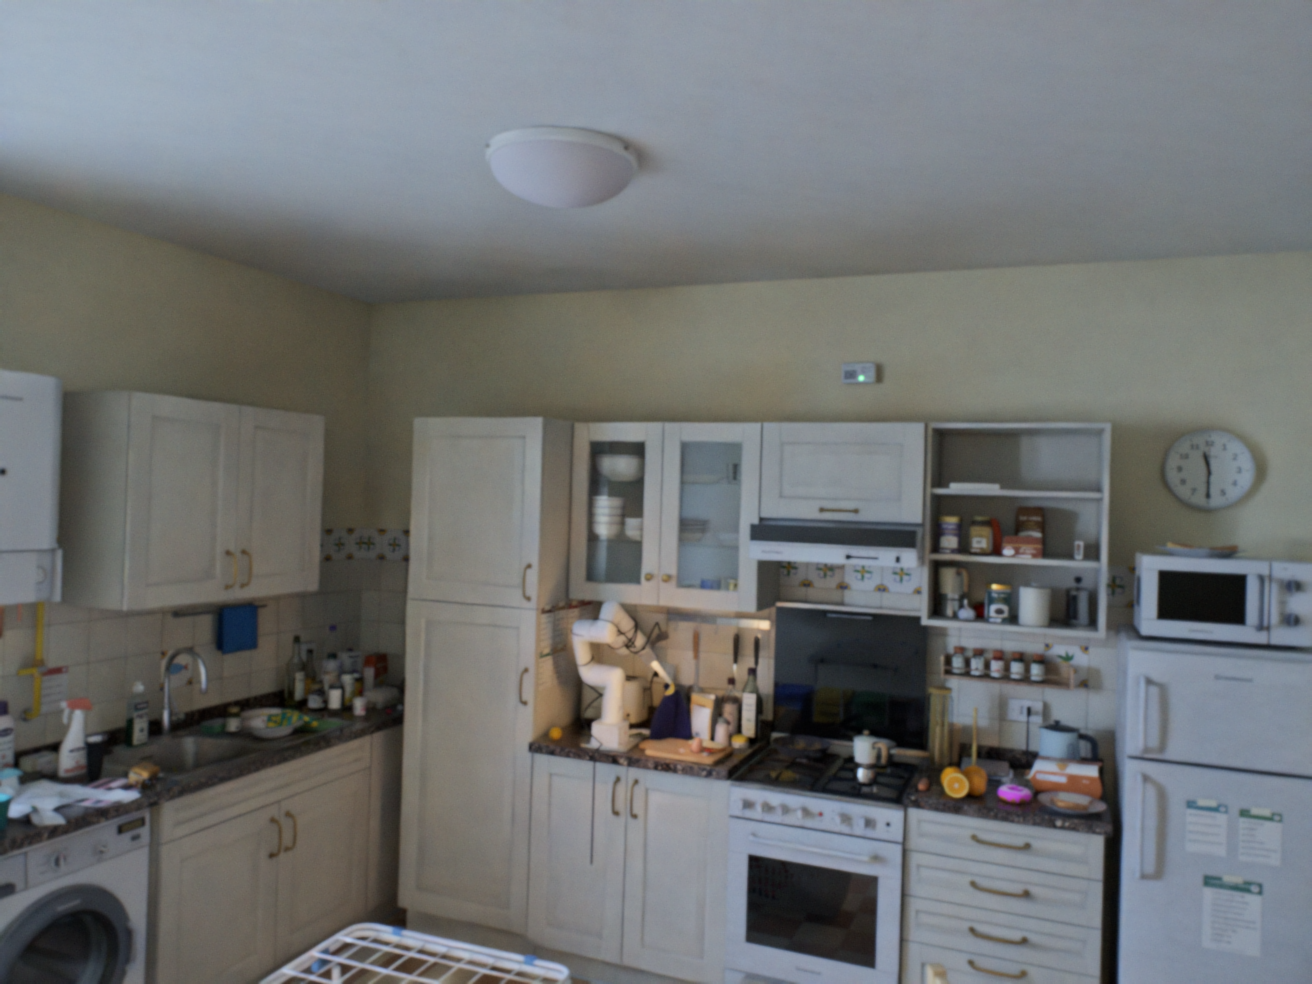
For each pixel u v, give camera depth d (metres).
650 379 4.217
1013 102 2.178
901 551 3.355
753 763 3.659
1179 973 2.858
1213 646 2.914
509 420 3.804
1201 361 3.428
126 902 2.956
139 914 2.999
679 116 2.316
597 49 1.981
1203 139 2.359
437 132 2.468
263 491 3.723
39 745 3.266
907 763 3.687
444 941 2.054
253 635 4.038
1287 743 2.767
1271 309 3.351
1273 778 2.779
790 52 1.968
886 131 2.370
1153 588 3.003
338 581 4.611
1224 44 1.879
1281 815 2.768
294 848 3.584
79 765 3.121
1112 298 3.539
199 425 3.444
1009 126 2.315
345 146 2.590
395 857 4.129
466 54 2.022
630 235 3.387
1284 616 2.870
